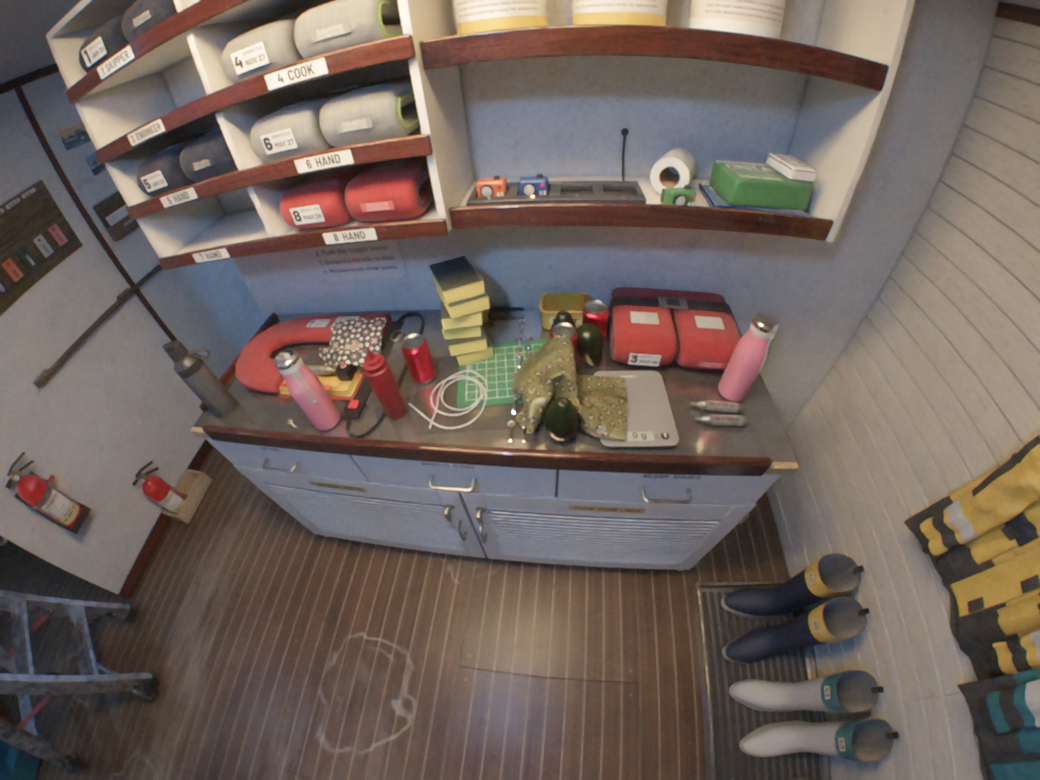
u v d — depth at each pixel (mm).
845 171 517
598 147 759
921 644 618
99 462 1272
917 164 612
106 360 1306
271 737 1022
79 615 1016
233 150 574
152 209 654
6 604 764
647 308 927
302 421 893
